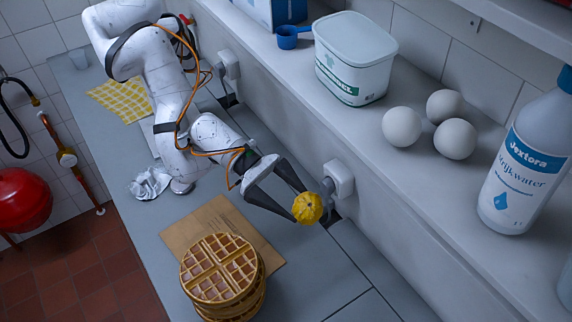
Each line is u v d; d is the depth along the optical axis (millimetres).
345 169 1094
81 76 1691
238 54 1405
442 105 720
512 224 589
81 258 2207
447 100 719
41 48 1750
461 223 633
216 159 924
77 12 1742
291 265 1128
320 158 1212
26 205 1836
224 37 1429
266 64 911
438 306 1009
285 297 1071
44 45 1750
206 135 914
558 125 472
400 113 698
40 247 2258
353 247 1157
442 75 834
